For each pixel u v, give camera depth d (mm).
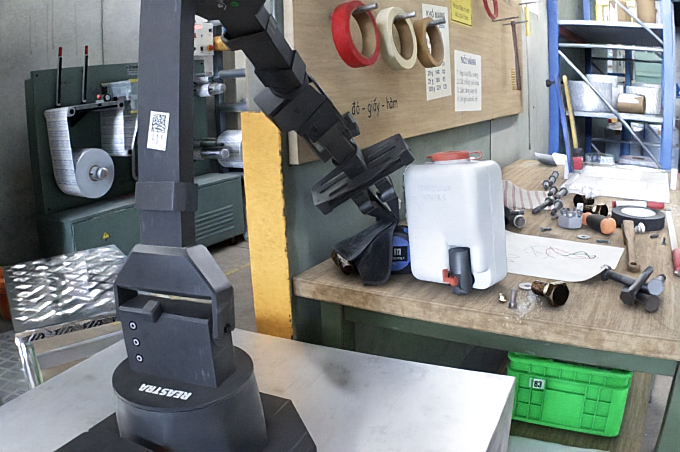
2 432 477
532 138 2184
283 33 794
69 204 3157
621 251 930
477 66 1475
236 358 484
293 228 870
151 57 411
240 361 479
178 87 407
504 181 1438
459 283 769
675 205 1259
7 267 1941
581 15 3306
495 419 514
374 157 794
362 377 610
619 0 2368
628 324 649
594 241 997
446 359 1547
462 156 775
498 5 1617
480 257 757
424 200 791
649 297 673
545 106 2373
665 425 649
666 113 2167
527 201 1315
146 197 422
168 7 400
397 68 957
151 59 411
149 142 421
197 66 3942
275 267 866
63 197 3114
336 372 622
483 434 492
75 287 1731
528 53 2048
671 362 636
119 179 3474
